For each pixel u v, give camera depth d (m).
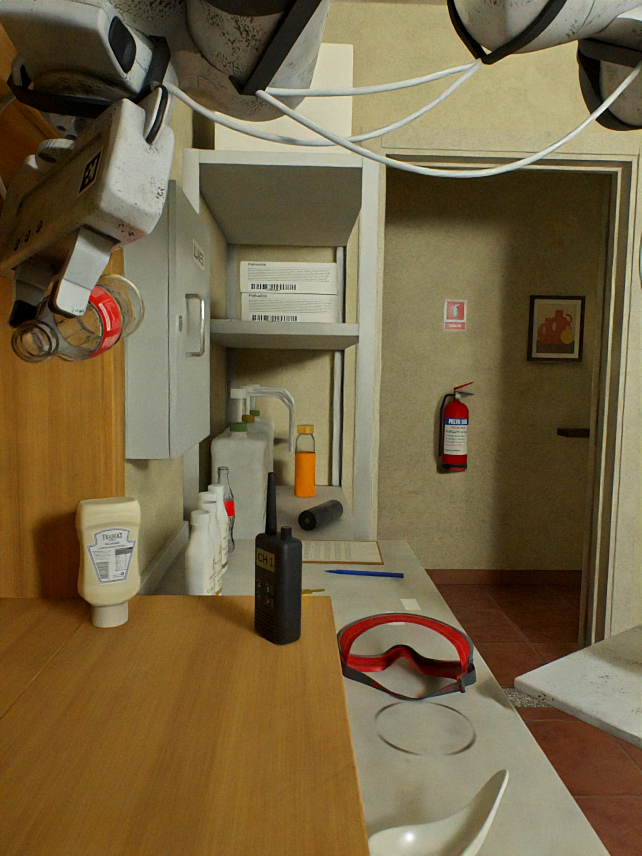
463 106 2.265
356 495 1.444
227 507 1.294
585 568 2.623
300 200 1.658
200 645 0.700
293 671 0.643
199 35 0.430
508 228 3.738
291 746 0.514
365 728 0.672
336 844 0.408
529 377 3.821
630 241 2.326
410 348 3.783
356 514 1.448
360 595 1.074
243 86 0.437
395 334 3.773
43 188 0.442
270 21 0.394
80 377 0.811
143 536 1.064
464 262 3.748
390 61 2.243
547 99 2.272
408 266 3.739
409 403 3.812
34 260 0.448
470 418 3.832
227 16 0.395
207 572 0.934
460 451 3.676
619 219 2.388
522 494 3.884
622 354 2.363
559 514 3.902
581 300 3.773
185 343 1.002
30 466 0.819
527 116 2.275
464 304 3.769
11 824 0.421
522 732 0.670
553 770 0.607
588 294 3.787
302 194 1.601
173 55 0.438
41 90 0.419
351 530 1.679
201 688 0.605
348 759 0.498
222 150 1.370
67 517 0.827
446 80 2.255
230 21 0.398
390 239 3.722
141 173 0.353
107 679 0.620
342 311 2.275
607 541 2.445
